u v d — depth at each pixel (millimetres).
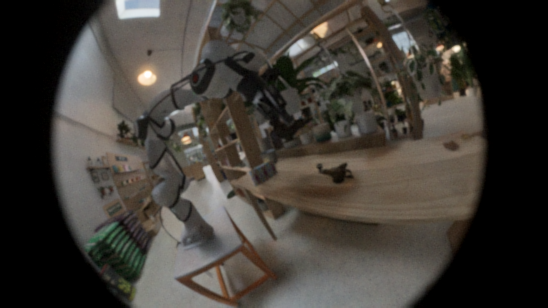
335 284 220
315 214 880
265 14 1274
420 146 172
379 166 258
